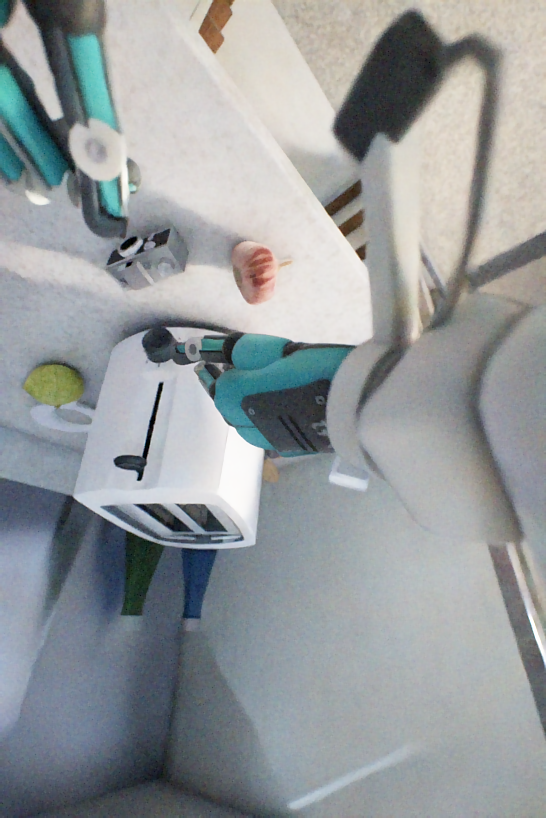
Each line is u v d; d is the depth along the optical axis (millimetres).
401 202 74
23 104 72
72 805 499
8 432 591
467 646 403
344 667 481
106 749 553
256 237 298
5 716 481
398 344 95
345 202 944
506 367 57
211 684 614
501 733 357
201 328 368
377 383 93
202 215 283
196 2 293
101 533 658
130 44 201
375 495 556
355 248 842
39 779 485
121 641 622
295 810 450
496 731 360
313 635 529
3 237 303
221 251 310
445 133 991
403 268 83
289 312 368
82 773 522
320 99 842
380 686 444
